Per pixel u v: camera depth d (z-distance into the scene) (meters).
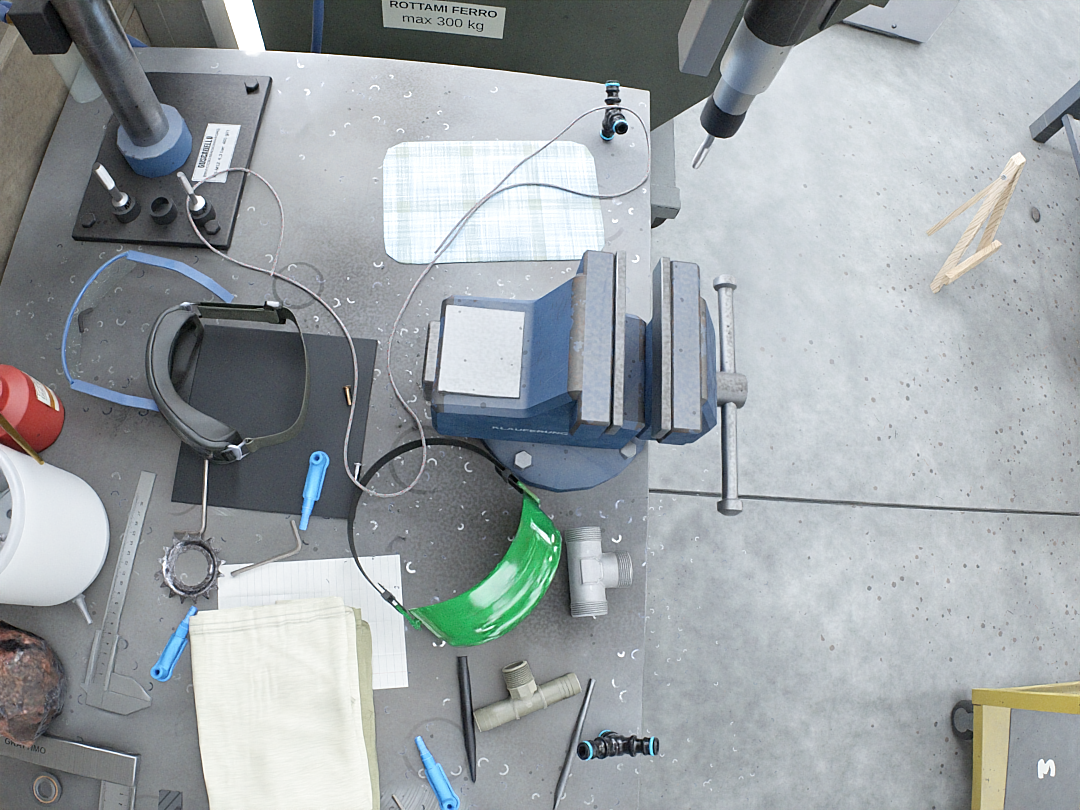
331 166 0.796
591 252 0.588
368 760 0.622
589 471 0.708
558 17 1.093
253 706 0.613
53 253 0.723
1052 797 1.435
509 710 0.643
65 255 0.725
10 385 0.596
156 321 0.650
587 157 0.842
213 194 0.755
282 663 0.629
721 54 1.146
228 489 0.680
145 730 0.610
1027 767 1.449
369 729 0.628
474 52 1.179
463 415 0.617
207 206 0.734
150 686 0.622
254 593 0.660
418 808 0.627
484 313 0.629
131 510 0.660
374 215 0.786
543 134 0.845
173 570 0.653
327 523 0.689
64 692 0.589
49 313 0.705
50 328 0.701
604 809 0.648
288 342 0.729
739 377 0.675
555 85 0.868
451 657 0.670
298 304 0.746
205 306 0.687
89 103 0.780
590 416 0.549
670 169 1.666
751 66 0.534
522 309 0.637
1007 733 1.470
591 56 1.176
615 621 0.700
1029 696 1.308
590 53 1.169
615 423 0.548
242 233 0.759
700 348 0.579
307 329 0.739
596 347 0.565
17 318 0.698
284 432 0.658
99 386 0.692
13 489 0.489
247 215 0.766
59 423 0.666
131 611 0.638
